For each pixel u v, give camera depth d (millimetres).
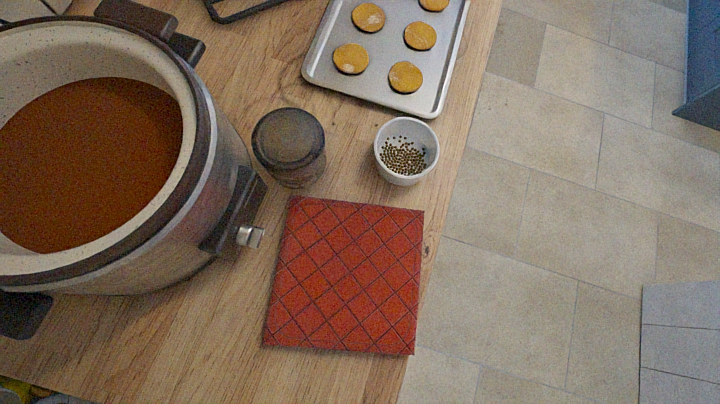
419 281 479
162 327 435
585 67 1827
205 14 574
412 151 546
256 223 487
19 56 342
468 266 1431
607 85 1811
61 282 293
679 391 1215
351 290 470
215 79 542
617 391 1367
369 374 451
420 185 538
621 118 1764
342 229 487
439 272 1407
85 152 370
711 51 1688
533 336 1384
